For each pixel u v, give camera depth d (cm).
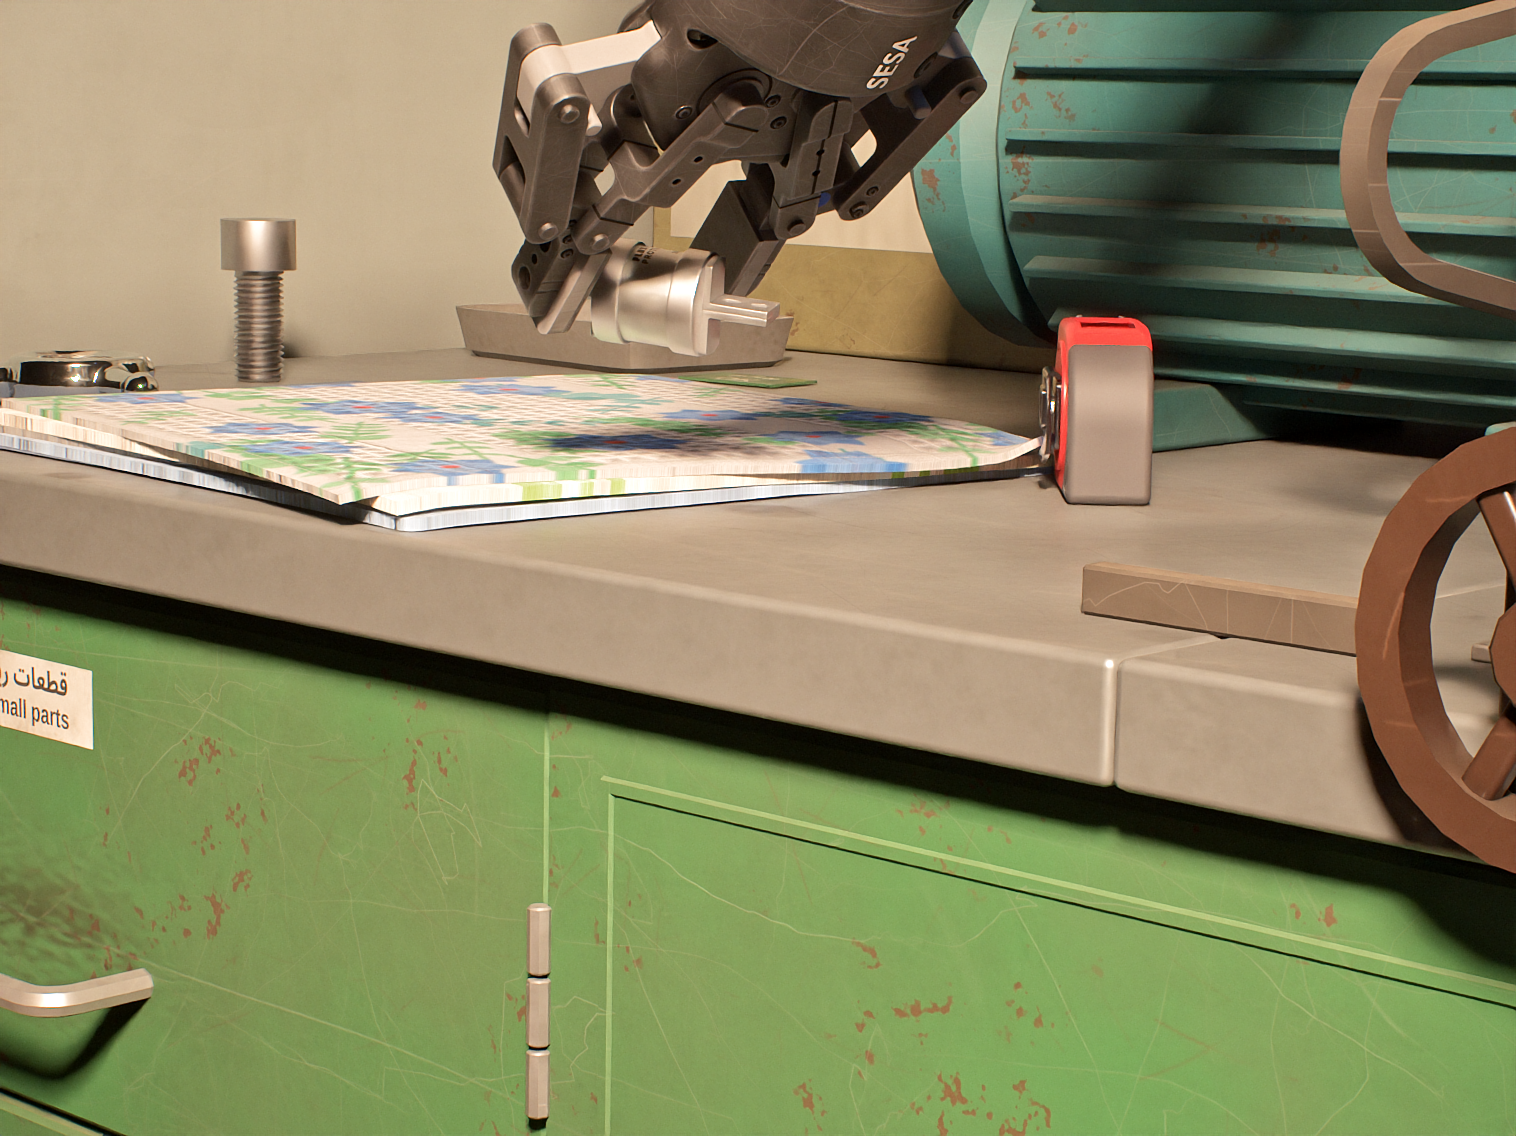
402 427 99.4
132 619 97.2
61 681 100.1
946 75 84.2
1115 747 69.4
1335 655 69.8
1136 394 93.9
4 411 104.3
